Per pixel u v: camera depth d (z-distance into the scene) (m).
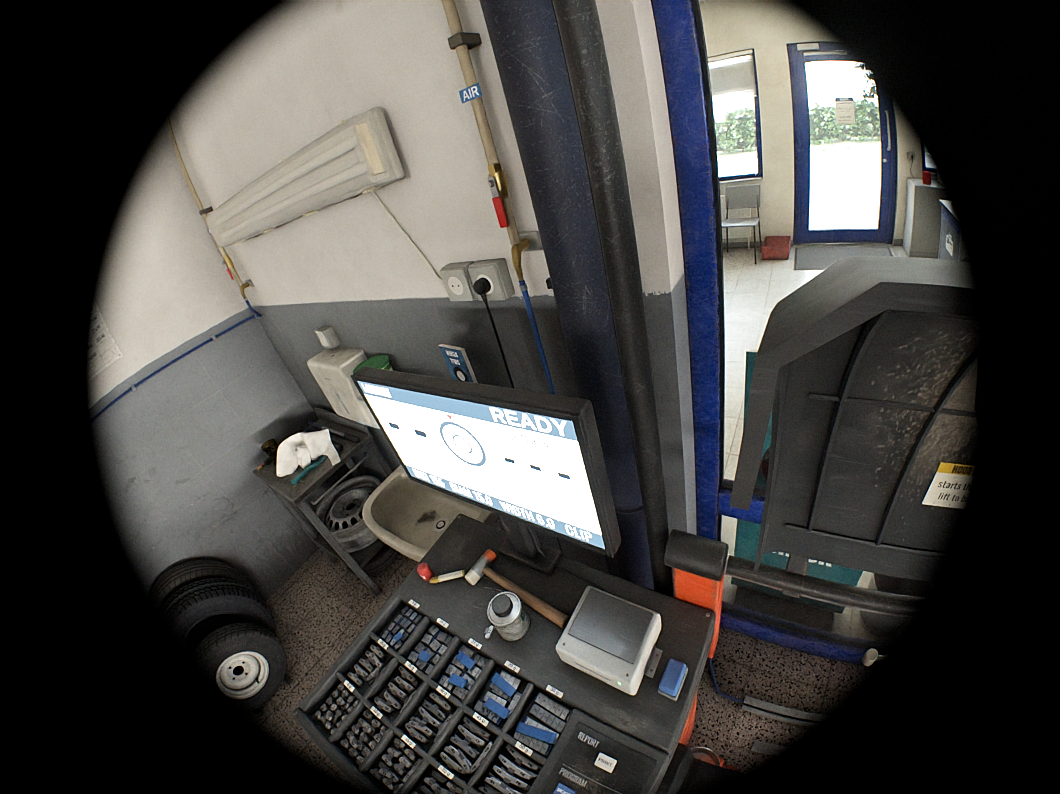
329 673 0.797
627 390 0.565
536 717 0.676
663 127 0.640
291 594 2.156
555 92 0.520
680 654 0.683
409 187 0.938
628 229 0.442
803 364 0.374
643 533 1.016
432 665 0.808
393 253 1.110
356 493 2.205
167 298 1.655
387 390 0.740
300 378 2.154
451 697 0.714
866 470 0.470
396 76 0.776
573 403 0.512
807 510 0.553
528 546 0.896
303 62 0.877
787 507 0.571
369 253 1.170
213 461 1.893
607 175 0.410
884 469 0.454
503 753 0.634
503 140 0.744
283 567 2.236
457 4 0.627
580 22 0.336
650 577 1.127
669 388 0.869
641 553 1.057
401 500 1.582
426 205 0.943
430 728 0.695
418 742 0.674
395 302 1.240
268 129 1.096
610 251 0.457
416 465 0.876
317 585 2.178
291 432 2.244
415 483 1.613
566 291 0.687
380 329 1.381
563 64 0.506
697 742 1.179
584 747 0.589
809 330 0.088
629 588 0.822
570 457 0.551
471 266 0.926
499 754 0.630
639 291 0.484
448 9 0.590
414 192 0.939
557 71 0.508
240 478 2.014
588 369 0.762
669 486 1.047
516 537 0.898
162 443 1.683
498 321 1.039
